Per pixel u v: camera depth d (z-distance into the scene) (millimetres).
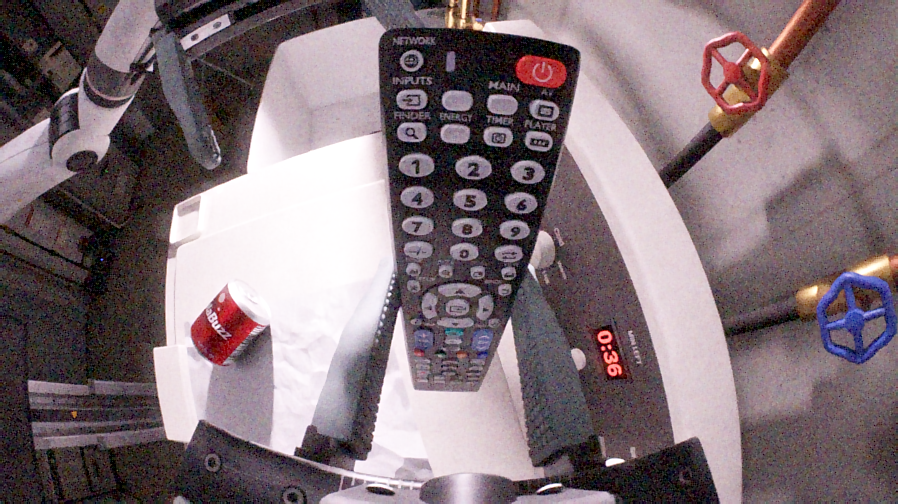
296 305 298
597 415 214
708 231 233
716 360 137
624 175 196
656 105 259
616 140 208
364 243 330
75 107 92
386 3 105
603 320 208
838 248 72
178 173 1481
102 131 131
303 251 324
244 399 249
